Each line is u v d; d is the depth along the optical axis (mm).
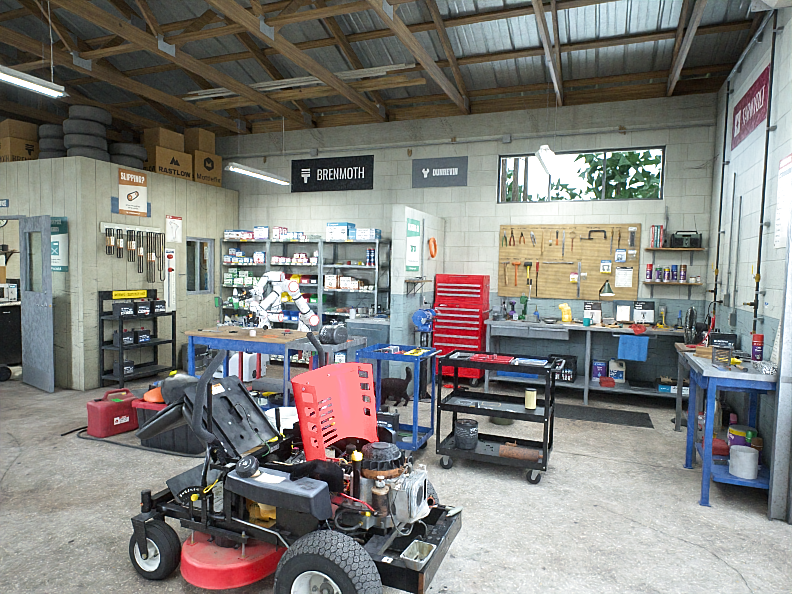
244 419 2701
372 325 6000
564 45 5898
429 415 5339
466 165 7007
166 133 7231
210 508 2384
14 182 6295
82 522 2988
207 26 6438
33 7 6367
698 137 5995
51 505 3186
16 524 2948
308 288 8023
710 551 2829
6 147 6538
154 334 6922
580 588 2471
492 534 2958
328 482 2179
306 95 6785
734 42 5550
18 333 7368
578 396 6306
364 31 6149
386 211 7478
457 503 3341
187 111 7157
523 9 5469
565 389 6668
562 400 6091
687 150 6043
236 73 7273
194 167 7689
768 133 3810
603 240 6410
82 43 6975
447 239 7163
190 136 7809
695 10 4253
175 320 6809
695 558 2756
